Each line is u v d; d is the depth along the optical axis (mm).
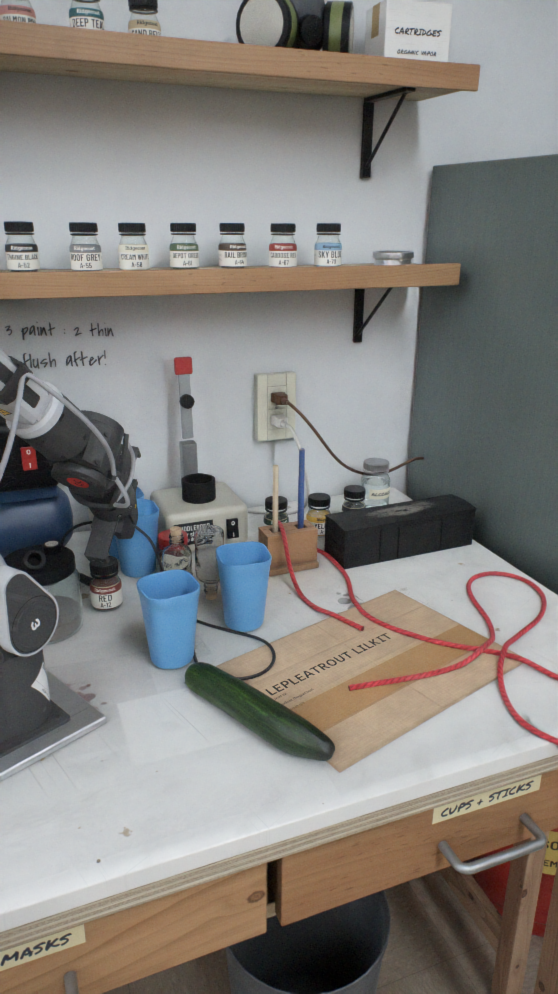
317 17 947
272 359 1226
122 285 940
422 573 1063
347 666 837
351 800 654
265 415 1235
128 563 1028
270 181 1123
